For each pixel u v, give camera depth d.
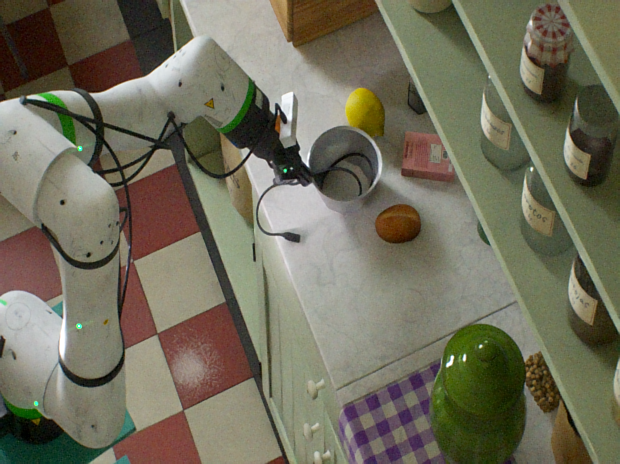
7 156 2.436
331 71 3.215
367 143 3.052
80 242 2.406
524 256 2.507
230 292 3.984
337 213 3.042
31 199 2.419
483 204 2.557
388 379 2.862
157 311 3.958
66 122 2.547
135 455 3.760
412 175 3.078
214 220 3.957
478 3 2.381
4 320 2.751
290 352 3.279
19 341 2.734
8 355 2.742
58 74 4.336
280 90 3.192
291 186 3.074
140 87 2.782
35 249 4.053
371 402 2.837
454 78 2.686
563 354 2.418
